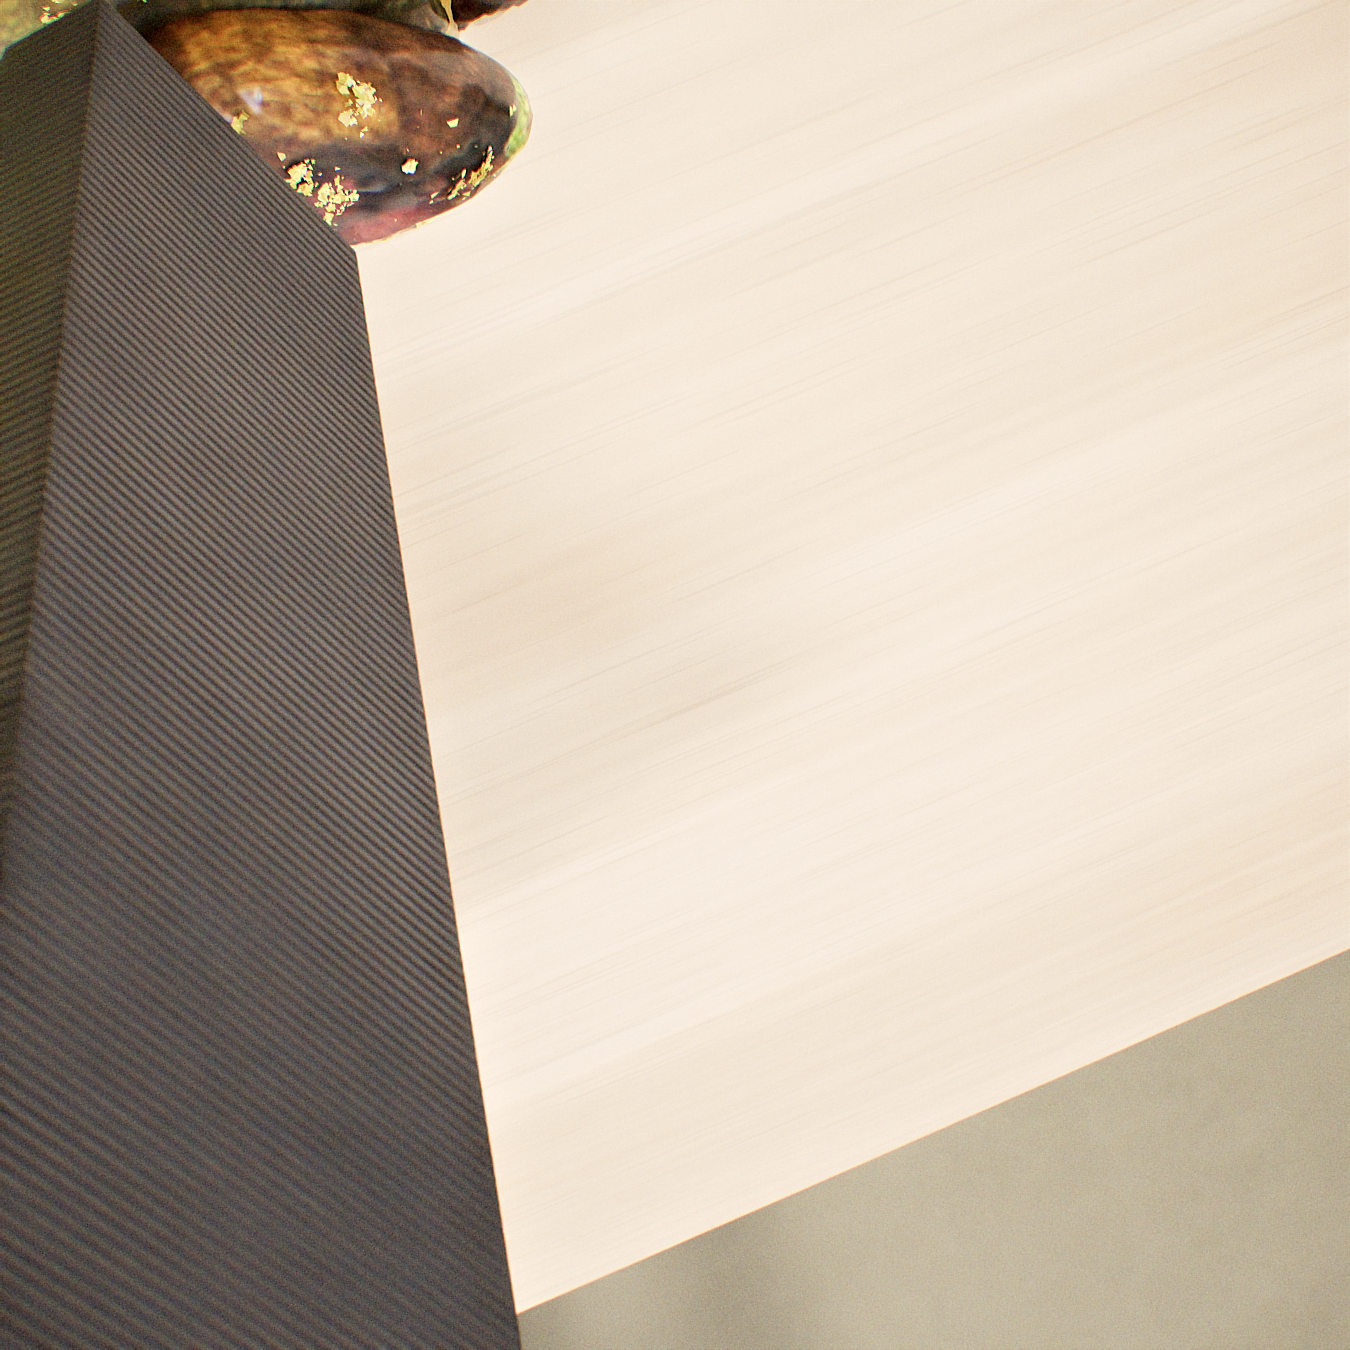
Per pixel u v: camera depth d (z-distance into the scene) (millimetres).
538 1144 373
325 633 80
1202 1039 2025
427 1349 67
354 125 129
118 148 84
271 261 89
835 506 237
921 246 204
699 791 282
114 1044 63
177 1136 63
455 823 265
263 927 70
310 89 127
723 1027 359
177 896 68
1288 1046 2021
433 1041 74
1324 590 304
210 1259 62
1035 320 222
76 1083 61
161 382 80
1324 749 357
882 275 206
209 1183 64
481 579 223
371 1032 72
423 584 220
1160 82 197
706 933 323
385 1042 73
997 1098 457
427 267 181
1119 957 408
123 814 68
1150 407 245
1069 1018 429
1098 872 365
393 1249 68
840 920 339
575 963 314
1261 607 301
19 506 72
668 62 172
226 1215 64
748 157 185
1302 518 283
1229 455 261
